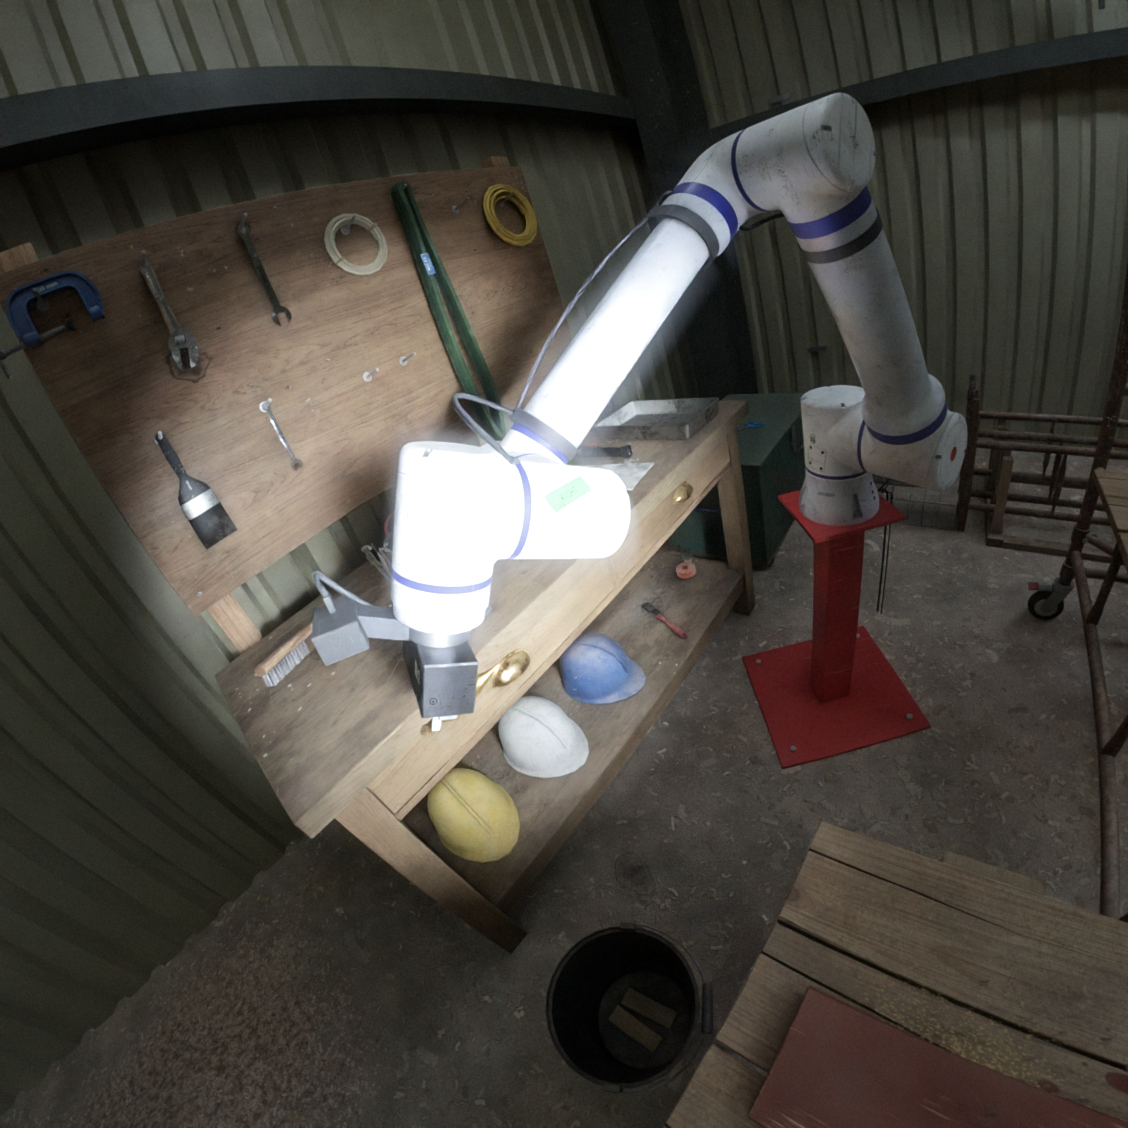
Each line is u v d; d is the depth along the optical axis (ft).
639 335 1.901
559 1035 2.299
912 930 1.433
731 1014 1.414
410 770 2.490
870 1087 0.997
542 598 2.897
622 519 1.614
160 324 2.561
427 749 2.565
